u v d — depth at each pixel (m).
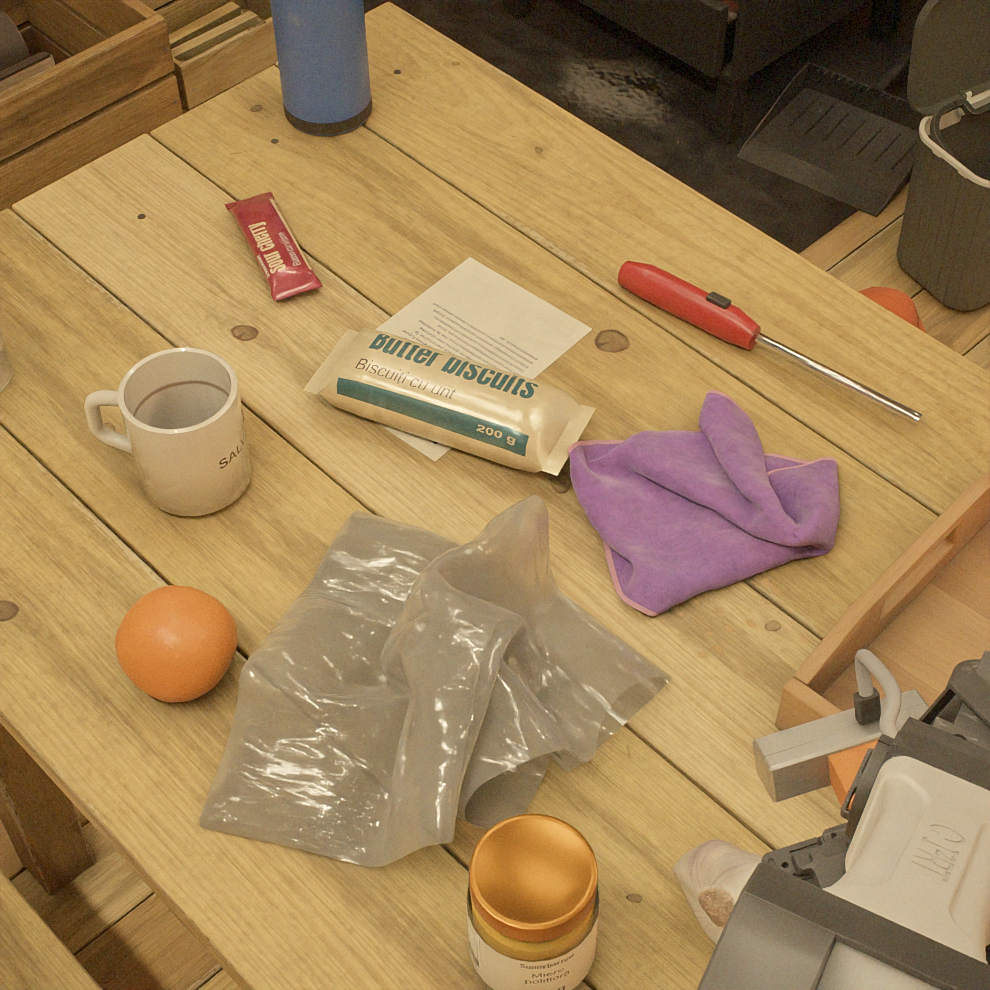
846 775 0.837
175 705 1.074
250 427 1.228
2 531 1.167
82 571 1.144
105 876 1.824
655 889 0.987
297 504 1.180
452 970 0.957
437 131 1.447
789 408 1.234
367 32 1.541
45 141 2.291
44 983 1.271
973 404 1.234
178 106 2.418
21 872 1.833
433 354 1.206
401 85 1.489
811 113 2.657
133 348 1.281
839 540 1.154
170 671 1.036
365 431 1.224
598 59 2.761
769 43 2.499
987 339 2.337
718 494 1.146
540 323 1.293
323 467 1.203
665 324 1.292
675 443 1.185
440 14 2.848
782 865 0.864
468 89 1.485
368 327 1.293
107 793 1.033
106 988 1.743
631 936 0.969
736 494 1.147
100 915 1.795
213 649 1.042
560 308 1.304
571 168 1.413
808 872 0.848
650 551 1.136
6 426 1.234
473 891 0.881
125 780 1.039
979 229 2.243
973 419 1.224
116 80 2.310
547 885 0.883
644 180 1.402
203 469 1.133
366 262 1.341
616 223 1.367
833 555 1.145
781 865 0.859
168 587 1.066
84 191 1.401
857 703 0.841
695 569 1.117
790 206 2.520
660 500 1.172
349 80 1.407
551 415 1.172
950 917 0.523
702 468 1.172
